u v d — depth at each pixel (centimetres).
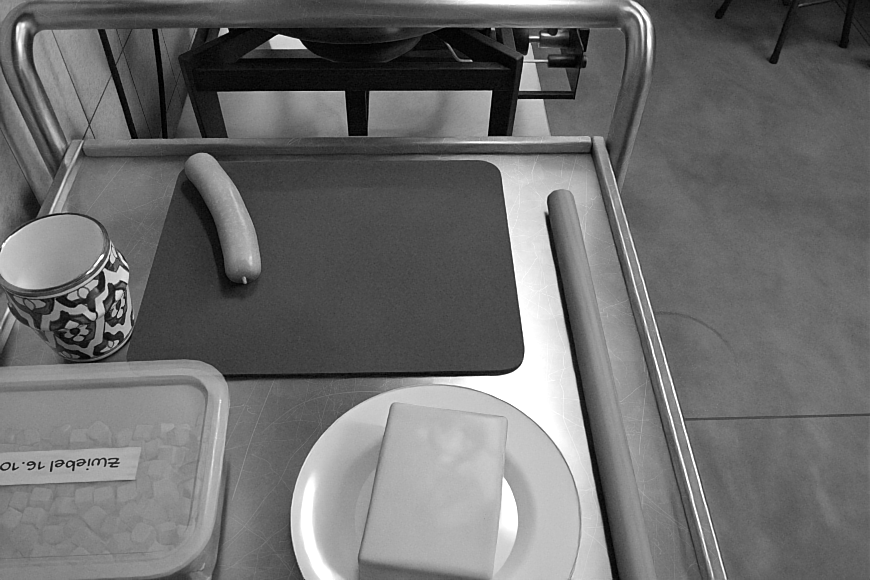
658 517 45.0
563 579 40.7
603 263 58.6
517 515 44.4
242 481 46.0
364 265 57.4
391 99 109.2
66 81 74.5
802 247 175.7
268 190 62.7
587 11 59.6
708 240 176.5
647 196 186.1
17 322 53.6
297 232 59.5
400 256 58.0
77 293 45.8
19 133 65.2
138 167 64.9
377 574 39.1
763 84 219.7
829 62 228.7
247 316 53.9
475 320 54.1
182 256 57.6
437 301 55.2
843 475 137.1
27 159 66.6
